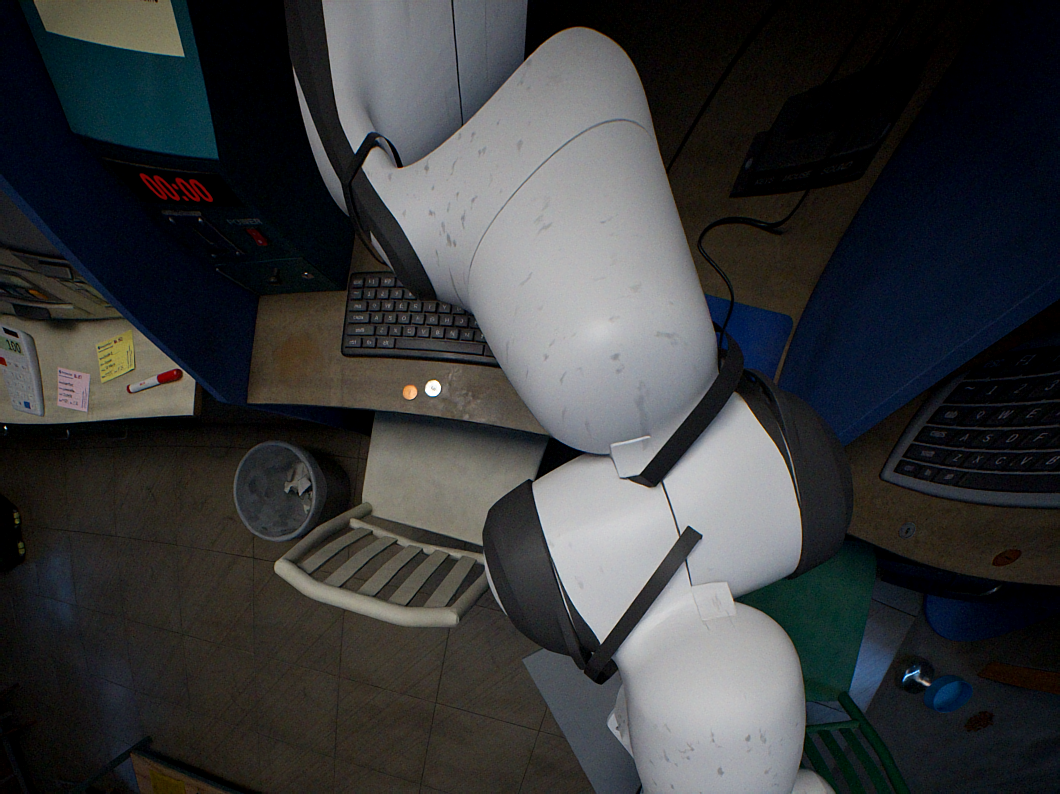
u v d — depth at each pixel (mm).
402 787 1897
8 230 422
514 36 209
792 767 209
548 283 137
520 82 142
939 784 1256
